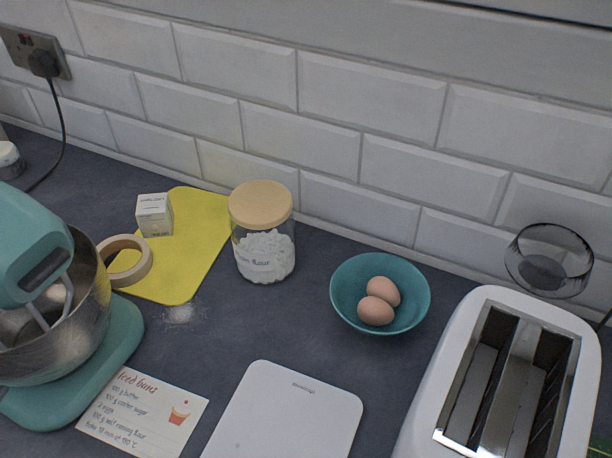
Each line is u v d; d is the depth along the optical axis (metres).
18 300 0.519
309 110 0.750
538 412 0.565
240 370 0.728
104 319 0.655
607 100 0.253
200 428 0.671
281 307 0.802
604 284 0.721
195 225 0.925
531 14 0.243
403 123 0.691
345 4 0.281
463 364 0.520
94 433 0.668
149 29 0.785
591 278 0.724
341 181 0.824
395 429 0.665
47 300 0.753
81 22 0.842
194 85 0.827
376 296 0.761
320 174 0.835
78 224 0.939
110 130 1.020
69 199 0.987
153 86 0.868
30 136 1.133
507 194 0.696
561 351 0.560
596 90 0.252
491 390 0.547
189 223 0.929
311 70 0.701
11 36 0.938
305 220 0.924
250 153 0.878
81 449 0.655
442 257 0.832
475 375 0.587
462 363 0.521
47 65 0.920
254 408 0.670
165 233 0.901
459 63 0.274
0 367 0.570
